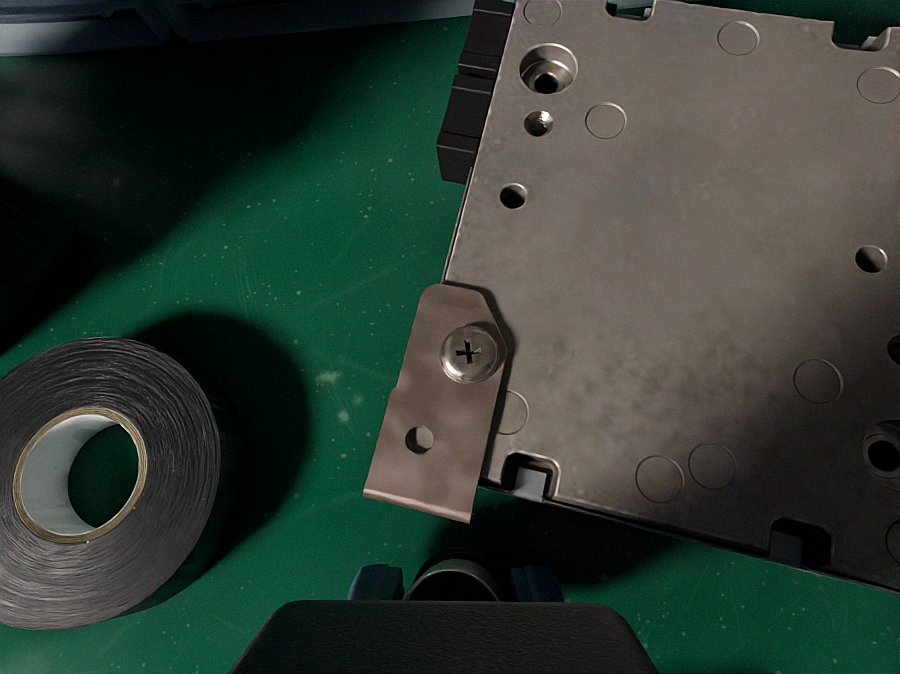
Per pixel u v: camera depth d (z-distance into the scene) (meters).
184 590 0.182
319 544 0.183
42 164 0.222
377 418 0.191
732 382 0.136
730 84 0.154
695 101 0.154
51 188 0.219
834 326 0.138
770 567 0.173
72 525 0.182
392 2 0.226
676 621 0.171
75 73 0.231
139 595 0.164
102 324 0.205
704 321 0.140
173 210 0.214
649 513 0.130
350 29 0.228
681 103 0.154
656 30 0.160
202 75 0.227
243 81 0.225
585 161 0.152
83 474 0.193
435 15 0.223
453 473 0.133
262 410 0.194
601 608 0.054
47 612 0.165
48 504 0.181
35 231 0.183
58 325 0.206
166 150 0.220
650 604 0.173
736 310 0.140
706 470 0.132
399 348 0.196
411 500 0.133
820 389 0.135
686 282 0.142
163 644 0.179
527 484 0.141
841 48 0.155
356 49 0.225
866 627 0.168
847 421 0.132
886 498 0.128
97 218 0.215
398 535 0.182
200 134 0.221
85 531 0.180
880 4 0.215
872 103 0.150
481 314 0.142
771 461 0.131
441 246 0.204
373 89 0.221
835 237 0.143
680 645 0.170
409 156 0.213
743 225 0.145
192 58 0.229
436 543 0.181
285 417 0.193
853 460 0.130
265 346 0.199
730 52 0.157
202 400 0.176
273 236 0.209
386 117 0.217
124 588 0.165
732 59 0.156
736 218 0.145
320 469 0.188
